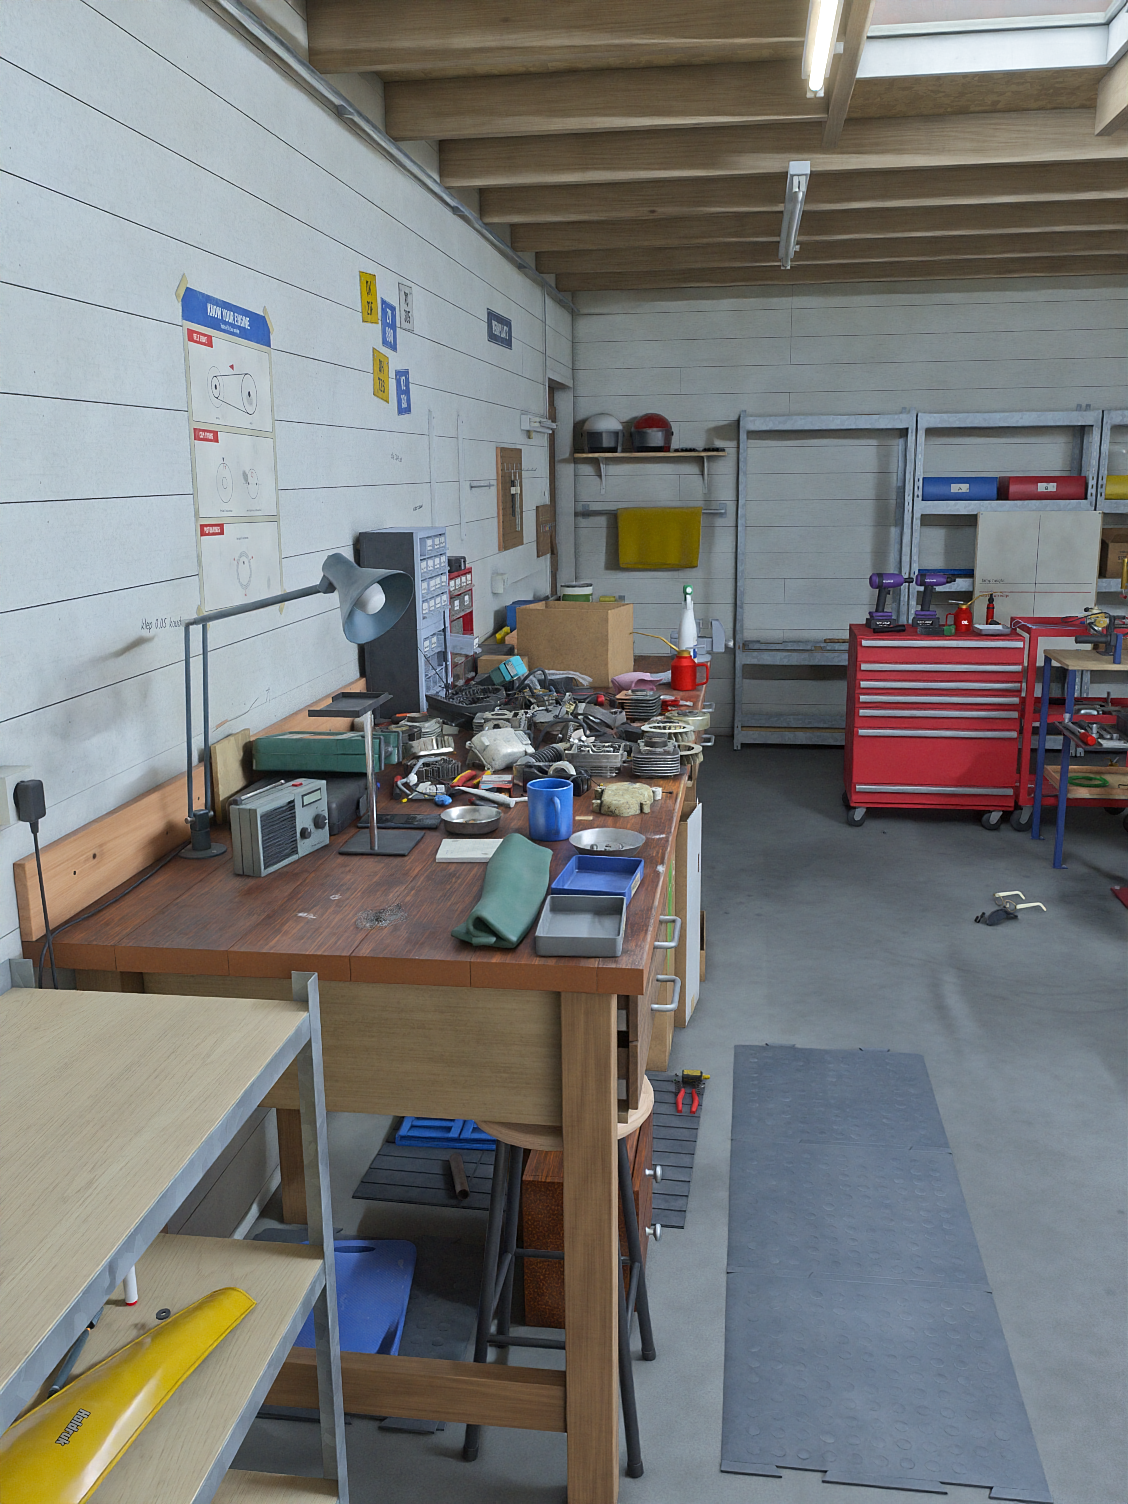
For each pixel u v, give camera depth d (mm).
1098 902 4487
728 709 7298
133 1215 1171
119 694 2015
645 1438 2032
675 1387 2143
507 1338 1961
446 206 4076
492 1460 1990
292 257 2730
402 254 3580
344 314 3083
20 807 1657
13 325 1707
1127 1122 2988
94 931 1788
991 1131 2955
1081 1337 2255
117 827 1977
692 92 3266
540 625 3767
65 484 1844
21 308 1725
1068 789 4821
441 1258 2485
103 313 1942
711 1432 2043
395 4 2753
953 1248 2506
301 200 2777
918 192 4351
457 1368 1881
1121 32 3138
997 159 3748
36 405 1766
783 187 4407
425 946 1718
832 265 6136
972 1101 3095
